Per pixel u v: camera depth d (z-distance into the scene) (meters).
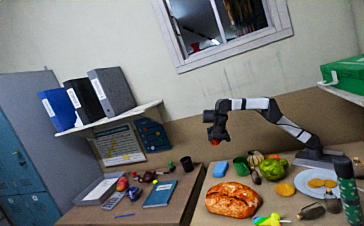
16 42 1.583
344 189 0.589
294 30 0.988
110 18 1.271
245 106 0.911
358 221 0.602
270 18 1.057
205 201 0.898
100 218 1.120
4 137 1.240
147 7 1.177
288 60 1.036
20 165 1.233
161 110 1.365
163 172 1.393
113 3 1.234
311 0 0.931
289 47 1.017
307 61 1.011
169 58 1.232
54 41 1.464
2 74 1.231
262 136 1.204
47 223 1.403
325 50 0.974
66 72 1.520
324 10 0.927
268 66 1.074
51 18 1.409
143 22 1.212
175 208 0.991
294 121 1.120
